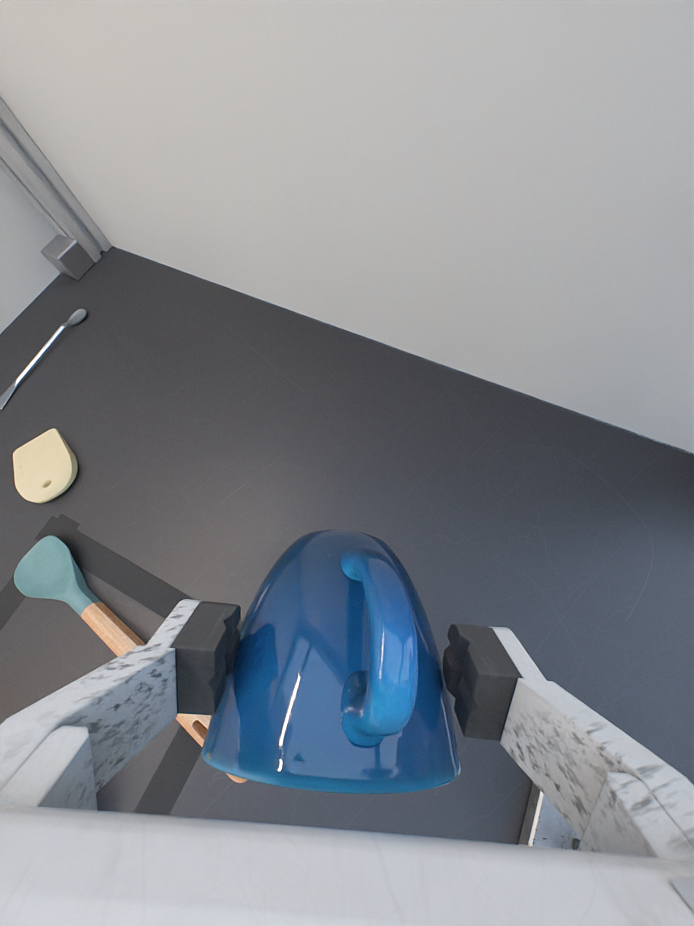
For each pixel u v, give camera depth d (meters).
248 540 0.345
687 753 0.268
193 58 0.240
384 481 0.358
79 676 0.310
